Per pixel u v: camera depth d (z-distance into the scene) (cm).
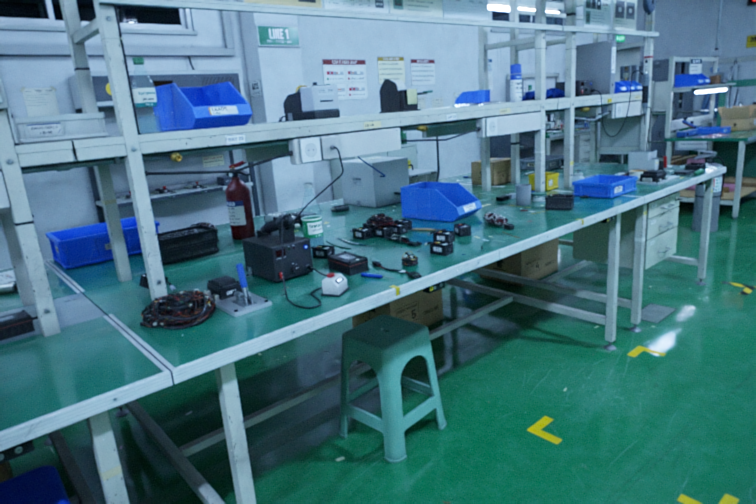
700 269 360.0
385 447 206.4
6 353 134.7
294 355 303.2
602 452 201.8
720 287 354.9
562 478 189.8
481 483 190.4
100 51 413.5
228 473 206.4
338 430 227.0
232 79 446.0
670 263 410.6
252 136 175.2
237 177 237.3
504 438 214.7
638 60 364.0
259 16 471.5
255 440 226.1
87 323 151.3
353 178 302.0
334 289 157.3
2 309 169.4
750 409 221.2
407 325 218.3
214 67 478.9
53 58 398.2
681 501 175.1
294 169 517.9
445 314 345.3
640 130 373.7
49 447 232.6
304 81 541.6
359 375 274.6
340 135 198.1
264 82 483.9
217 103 191.8
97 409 109.0
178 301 142.5
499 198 285.0
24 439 101.0
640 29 996.3
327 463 207.7
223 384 133.2
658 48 995.0
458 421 228.5
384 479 196.3
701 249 356.7
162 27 451.8
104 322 151.1
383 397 202.7
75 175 419.0
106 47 143.5
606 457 198.9
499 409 235.0
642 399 234.2
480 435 217.8
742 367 254.0
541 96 279.0
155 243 159.3
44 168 154.5
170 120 179.3
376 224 229.1
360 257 180.4
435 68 660.7
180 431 237.0
